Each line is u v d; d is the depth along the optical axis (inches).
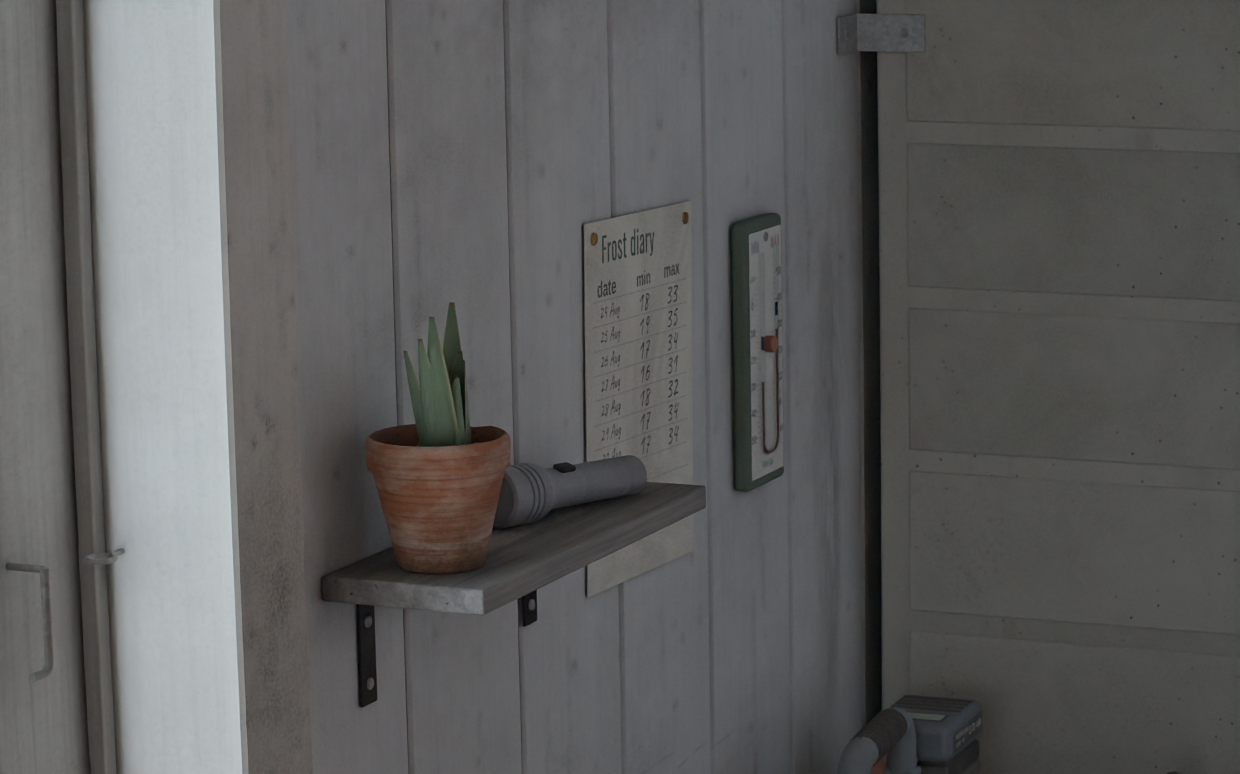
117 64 89.21
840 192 130.04
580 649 111.57
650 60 114.06
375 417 98.50
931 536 132.48
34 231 89.02
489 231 104.27
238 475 89.93
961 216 129.95
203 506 90.24
